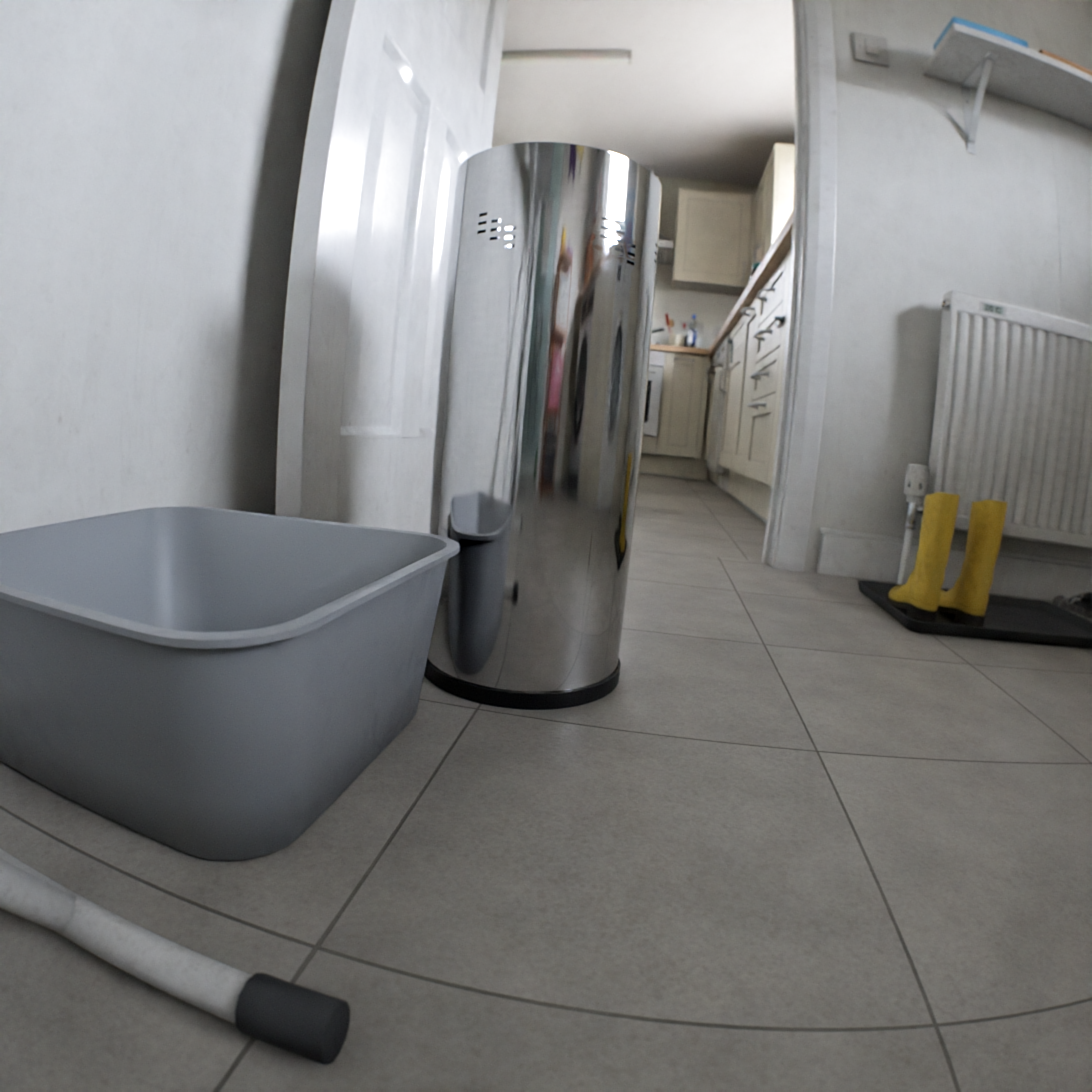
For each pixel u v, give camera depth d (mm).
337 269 717
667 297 4742
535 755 488
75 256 454
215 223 636
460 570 569
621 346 538
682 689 645
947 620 985
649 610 940
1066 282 1121
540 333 514
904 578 1238
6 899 184
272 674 293
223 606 606
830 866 356
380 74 734
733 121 3484
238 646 266
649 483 3606
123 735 293
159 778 295
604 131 3884
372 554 569
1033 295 1147
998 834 376
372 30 660
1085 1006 200
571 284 507
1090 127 1005
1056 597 1128
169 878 292
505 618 559
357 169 715
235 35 565
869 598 1112
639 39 2710
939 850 365
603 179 495
